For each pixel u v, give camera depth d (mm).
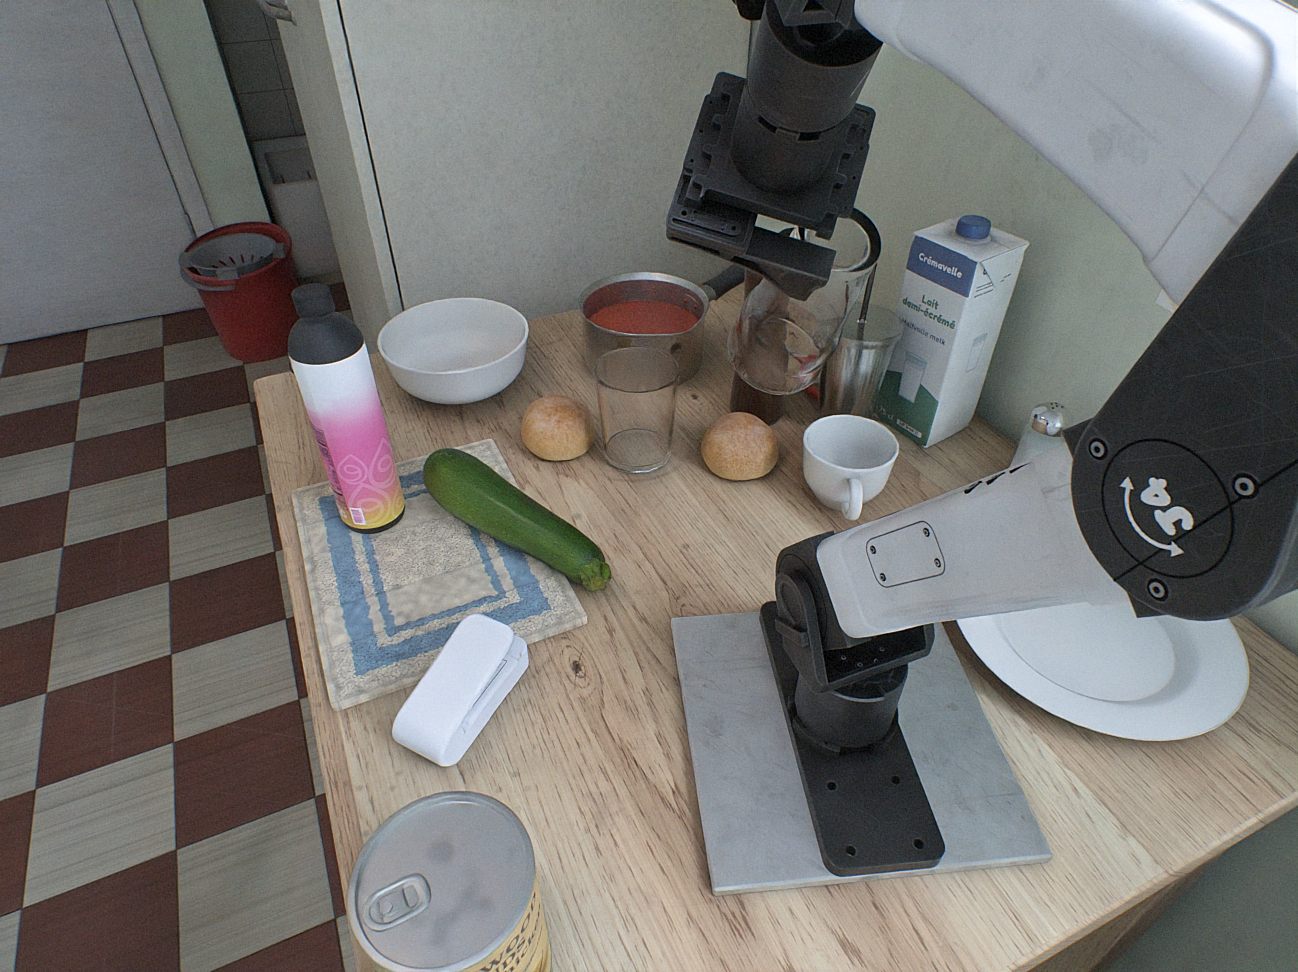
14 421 2063
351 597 629
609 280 899
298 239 2590
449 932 350
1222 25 205
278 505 716
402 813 386
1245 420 193
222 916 1158
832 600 437
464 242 1016
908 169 834
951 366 722
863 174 899
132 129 2165
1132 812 503
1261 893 689
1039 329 739
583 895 464
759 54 383
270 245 2213
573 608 622
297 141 2802
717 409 830
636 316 899
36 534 1751
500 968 357
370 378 609
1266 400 187
